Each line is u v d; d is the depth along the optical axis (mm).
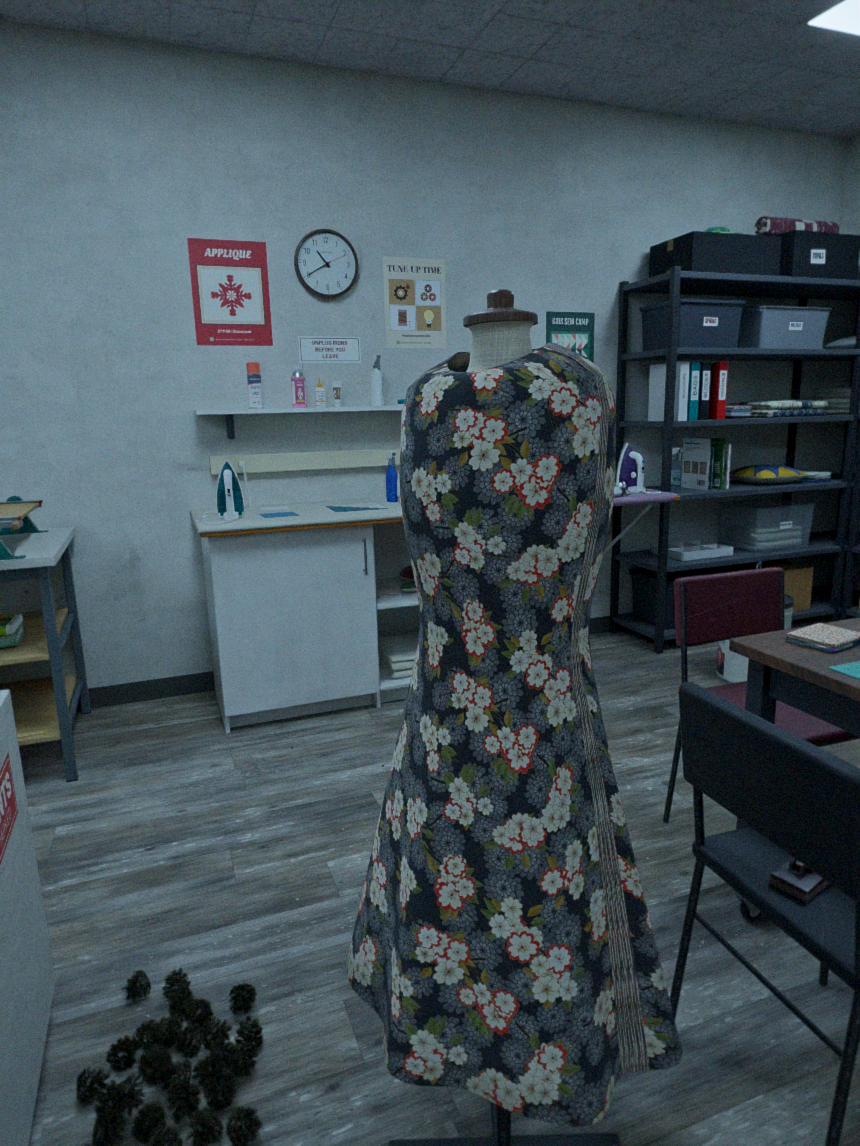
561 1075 975
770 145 4132
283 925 1926
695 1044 1535
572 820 994
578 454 905
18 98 2871
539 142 3652
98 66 2943
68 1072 1507
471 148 3538
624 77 3426
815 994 1657
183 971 1775
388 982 1127
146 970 1781
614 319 3994
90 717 3311
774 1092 1424
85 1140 1364
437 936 1034
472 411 941
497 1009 1001
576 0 2769
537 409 901
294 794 2591
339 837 2321
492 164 3589
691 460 4080
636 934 1036
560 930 981
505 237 3685
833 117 3970
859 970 1103
